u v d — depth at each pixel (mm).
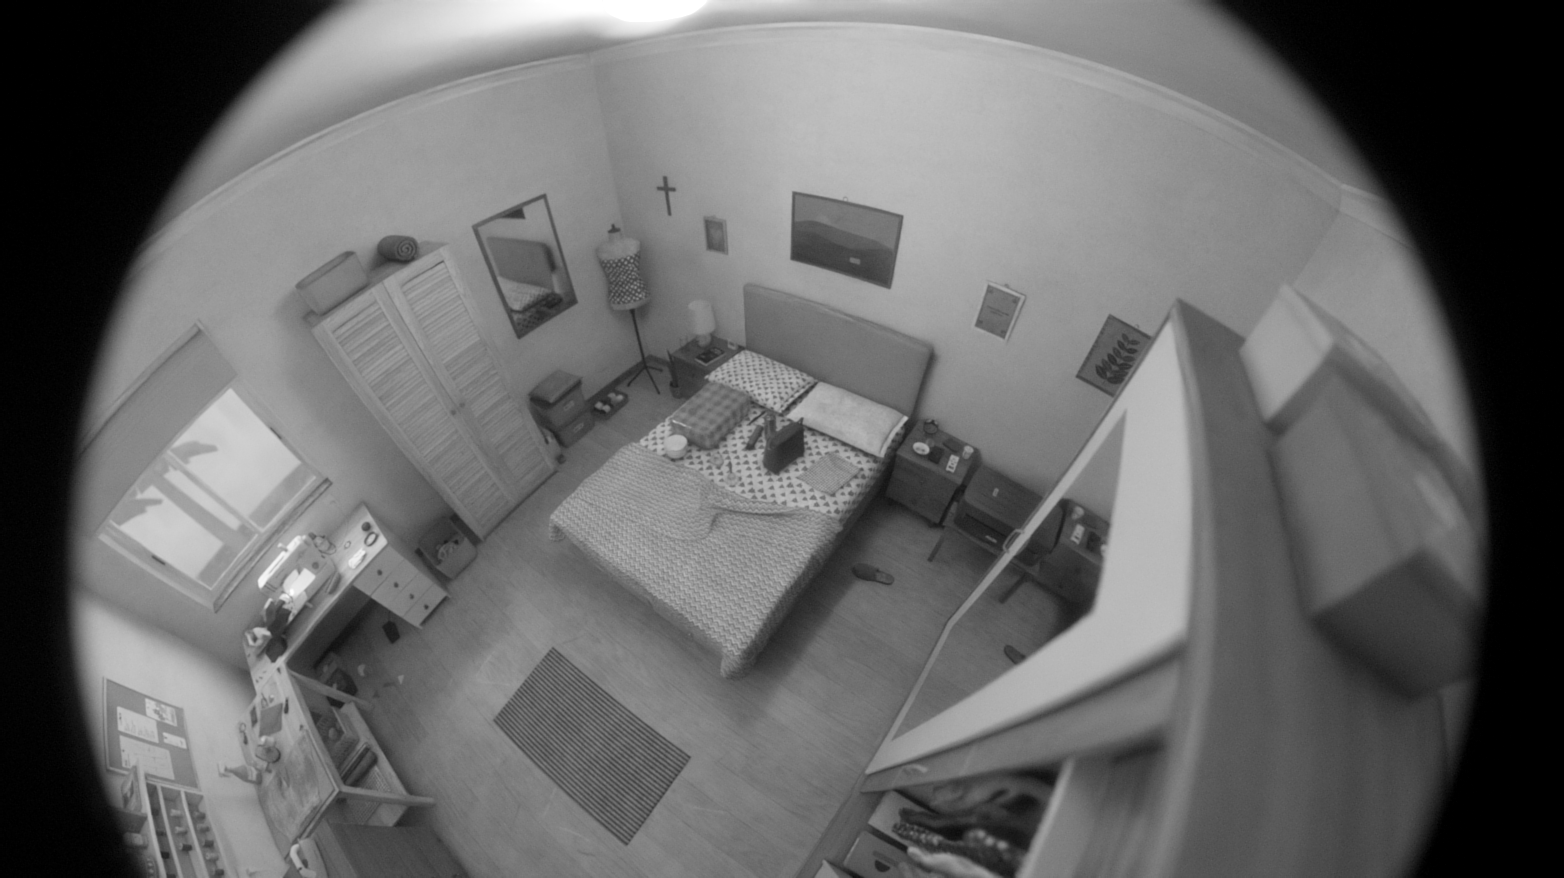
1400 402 303
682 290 3170
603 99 2029
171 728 950
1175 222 1139
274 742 1384
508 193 2048
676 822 2084
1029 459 2531
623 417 3675
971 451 2582
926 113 1398
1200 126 800
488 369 2324
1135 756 516
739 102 1747
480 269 2225
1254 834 224
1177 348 711
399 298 1612
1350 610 279
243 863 901
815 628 2677
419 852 1595
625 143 2273
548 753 2236
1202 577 378
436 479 2367
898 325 2414
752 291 2723
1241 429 508
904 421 2744
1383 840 180
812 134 1741
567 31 910
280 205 1033
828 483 2519
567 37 1026
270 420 1571
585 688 2448
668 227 2727
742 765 2254
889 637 2645
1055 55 898
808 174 1943
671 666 2542
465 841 1927
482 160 1773
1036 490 2659
